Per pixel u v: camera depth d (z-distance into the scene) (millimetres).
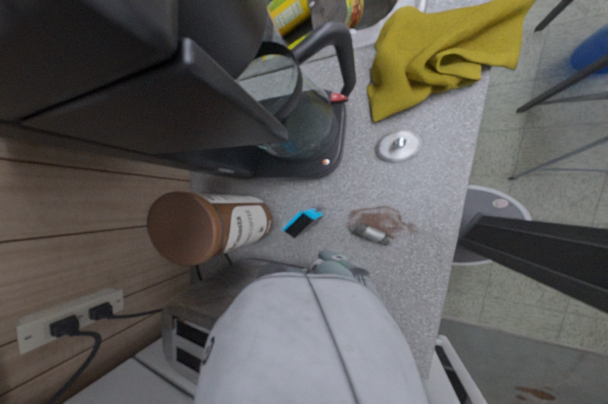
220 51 94
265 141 117
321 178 334
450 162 259
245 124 91
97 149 162
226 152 265
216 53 93
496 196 730
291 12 441
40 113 93
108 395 267
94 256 317
